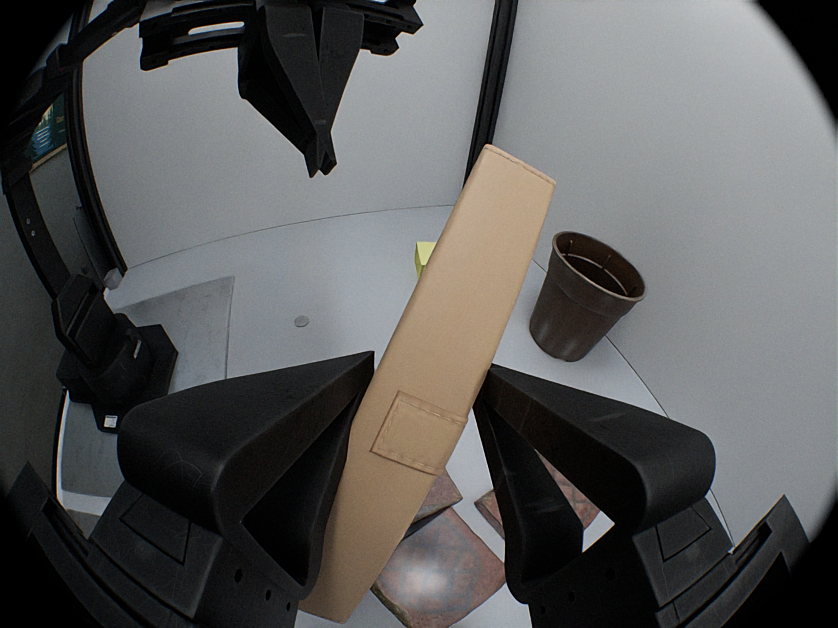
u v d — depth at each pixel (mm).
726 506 182
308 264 520
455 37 429
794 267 110
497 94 535
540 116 468
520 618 156
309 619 142
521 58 436
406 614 150
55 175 476
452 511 232
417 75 482
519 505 53
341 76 81
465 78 517
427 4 350
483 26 417
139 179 355
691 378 300
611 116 327
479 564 191
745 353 203
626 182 353
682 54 146
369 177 629
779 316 143
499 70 494
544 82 418
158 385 273
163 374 287
